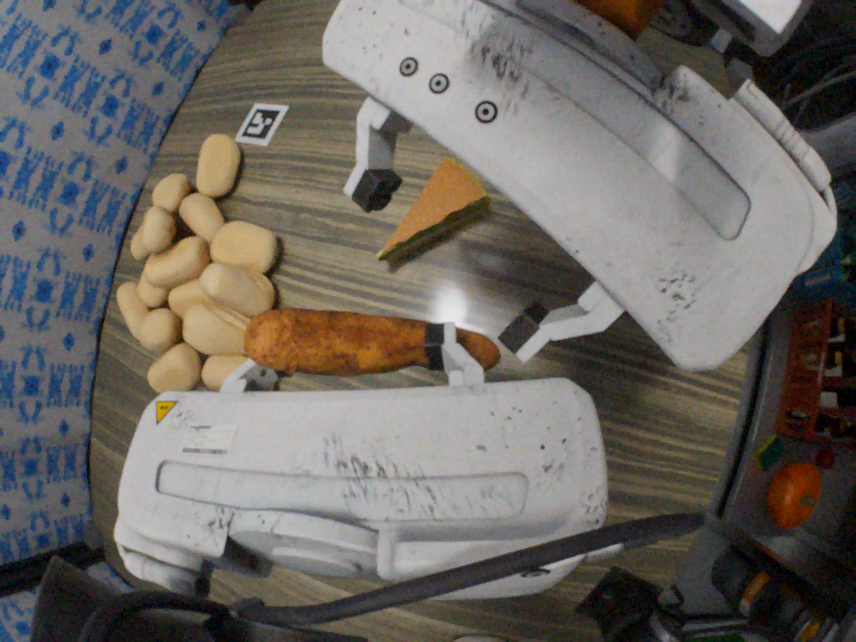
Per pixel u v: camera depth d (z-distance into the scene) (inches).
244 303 16.03
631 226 4.07
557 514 3.89
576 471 4.26
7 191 10.55
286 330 6.21
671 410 14.96
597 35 3.05
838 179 7.47
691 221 3.67
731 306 3.67
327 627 16.25
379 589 2.71
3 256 11.36
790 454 32.29
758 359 41.27
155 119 20.04
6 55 6.07
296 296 18.10
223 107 20.50
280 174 19.01
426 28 4.38
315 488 4.76
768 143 2.87
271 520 3.80
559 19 3.23
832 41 2.96
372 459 4.93
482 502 4.42
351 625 16.09
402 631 15.68
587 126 3.93
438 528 4.07
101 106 14.96
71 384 18.31
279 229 18.64
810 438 25.63
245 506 4.57
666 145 3.61
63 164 13.97
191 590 3.88
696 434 14.62
